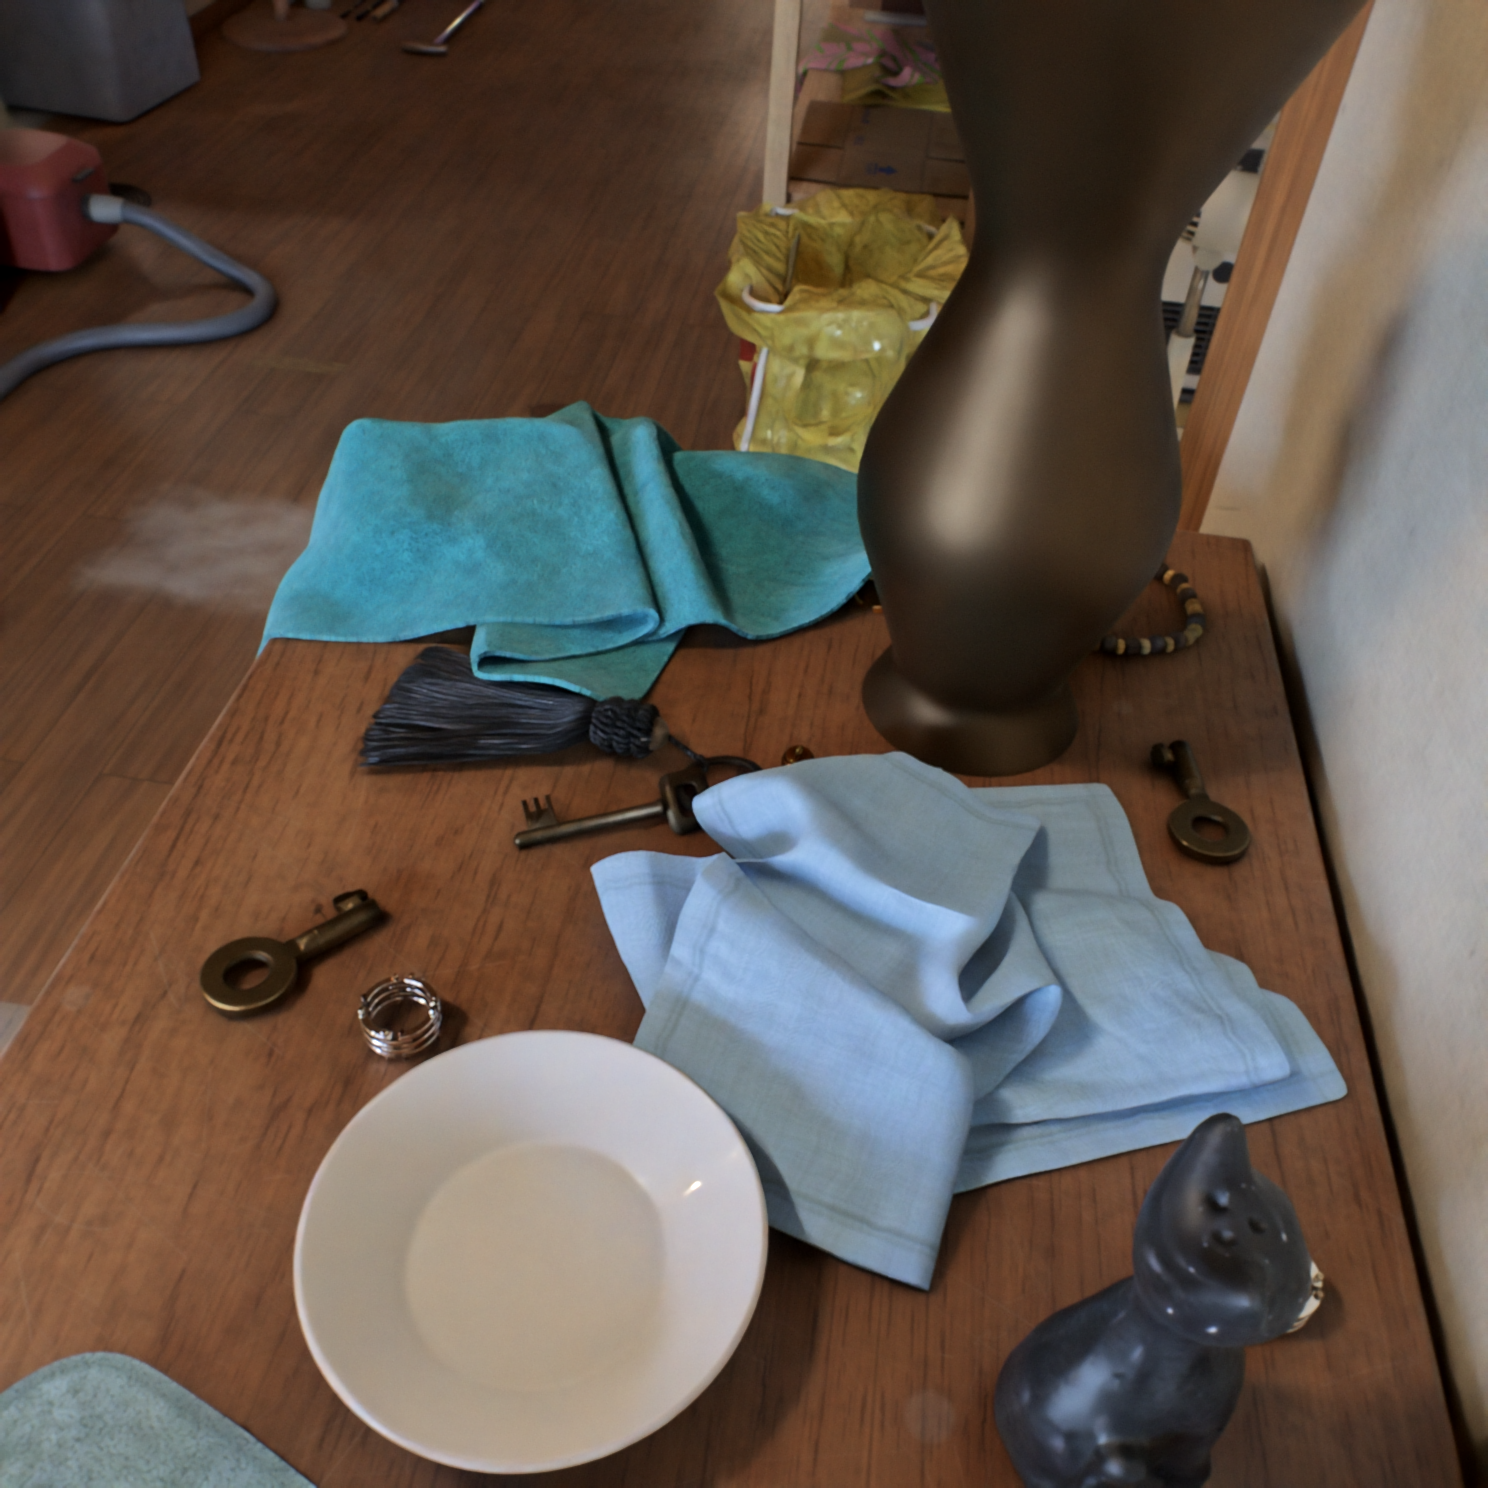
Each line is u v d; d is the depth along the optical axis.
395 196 3.200
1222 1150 0.257
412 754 0.474
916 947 0.398
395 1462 0.313
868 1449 0.322
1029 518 0.409
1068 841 0.466
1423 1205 0.388
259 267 2.886
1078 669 0.540
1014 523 0.411
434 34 4.092
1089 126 0.337
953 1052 0.366
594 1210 0.352
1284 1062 0.386
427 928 0.426
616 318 2.815
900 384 0.436
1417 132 0.510
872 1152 0.362
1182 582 0.578
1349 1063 0.410
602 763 0.485
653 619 0.528
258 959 0.408
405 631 0.525
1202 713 0.525
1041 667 0.459
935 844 0.442
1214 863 0.467
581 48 4.080
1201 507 0.763
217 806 0.459
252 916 0.426
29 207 2.657
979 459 0.408
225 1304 0.337
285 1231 0.352
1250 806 0.489
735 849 0.446
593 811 0.468
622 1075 0.367
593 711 0.480
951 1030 0.373
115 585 2.072
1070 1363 0.295
